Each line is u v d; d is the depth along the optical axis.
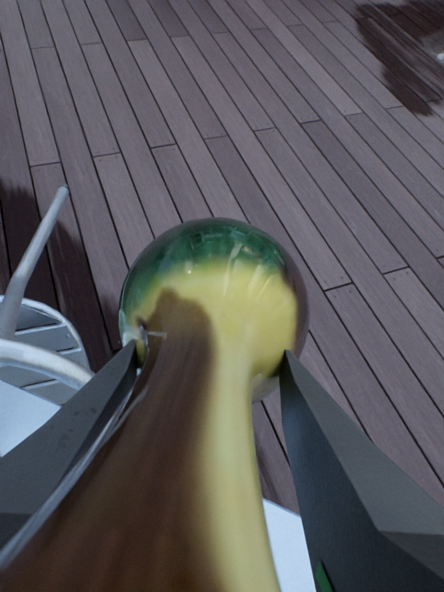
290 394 0.108
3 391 0.519
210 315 0.089
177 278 0.112
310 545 0.096
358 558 0.074
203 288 0.104
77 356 0.798
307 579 0.437
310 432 0.095
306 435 0.097
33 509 0.066
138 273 0.132
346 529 0.079
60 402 0.823
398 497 0.074
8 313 0.534
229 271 0.113
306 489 0.098
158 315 0.100
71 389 0.820
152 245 0.144
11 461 0.074
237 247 0.126
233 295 0.104
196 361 0.062
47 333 0.763
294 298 0.130
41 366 0.443
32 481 0.071
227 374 0.063
